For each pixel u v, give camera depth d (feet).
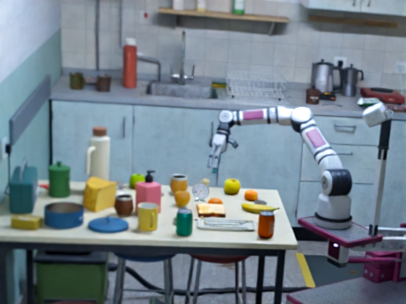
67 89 16.450
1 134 11.707
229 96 17.324
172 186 12.343
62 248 10.582
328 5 17.226
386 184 17.744
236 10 17.627
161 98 16.464
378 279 14.183
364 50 18.739
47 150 16.221
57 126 16.260
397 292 13.919
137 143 16.617
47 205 10.889
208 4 17.876
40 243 10.515
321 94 17.809
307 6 17.231
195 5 17.841
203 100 16.659
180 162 16.884
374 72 18.945
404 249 13.161
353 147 17.351
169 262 13.430
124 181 16.835
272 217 10.959
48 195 11.881
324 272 16.525
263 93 18.005
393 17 18.591
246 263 16.639
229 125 12.906
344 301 13.376
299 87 18.744
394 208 17.960
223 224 11.306
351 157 17.418
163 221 11.295
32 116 13.898
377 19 18.550
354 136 17.274
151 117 16.486
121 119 16.407
